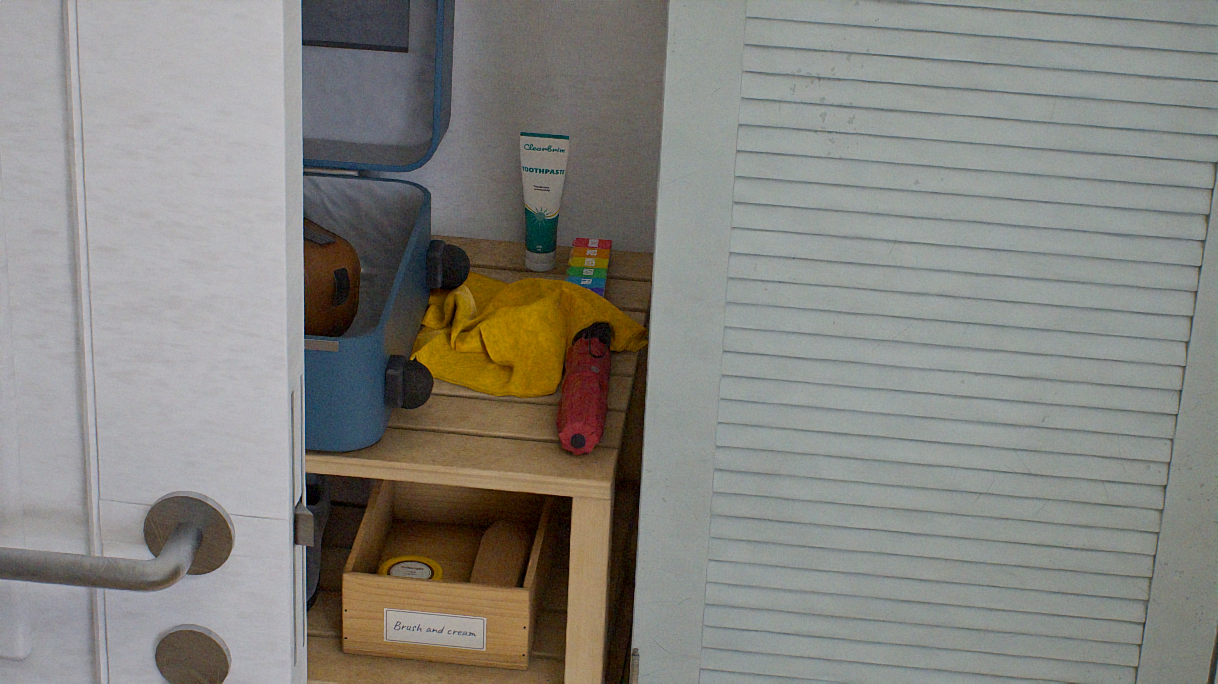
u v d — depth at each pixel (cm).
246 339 147.9
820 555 269.3
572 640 282.1
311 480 316.0
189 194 144.4
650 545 270.0
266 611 155.7
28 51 143.4
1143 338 255.4
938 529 266.0
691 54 246.3
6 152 146.3
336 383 270.2
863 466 264.3
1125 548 264.7
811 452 263.7
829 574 270.4
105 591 156.7
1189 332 253.8
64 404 152.9
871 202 251.4
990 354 257.6
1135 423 258.8
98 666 159.3
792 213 253.2
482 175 321.6
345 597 288.7
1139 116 244.9
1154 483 261.2
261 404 149.6
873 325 257.2
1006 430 260.9
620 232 323.0
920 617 270.8
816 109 248.4
